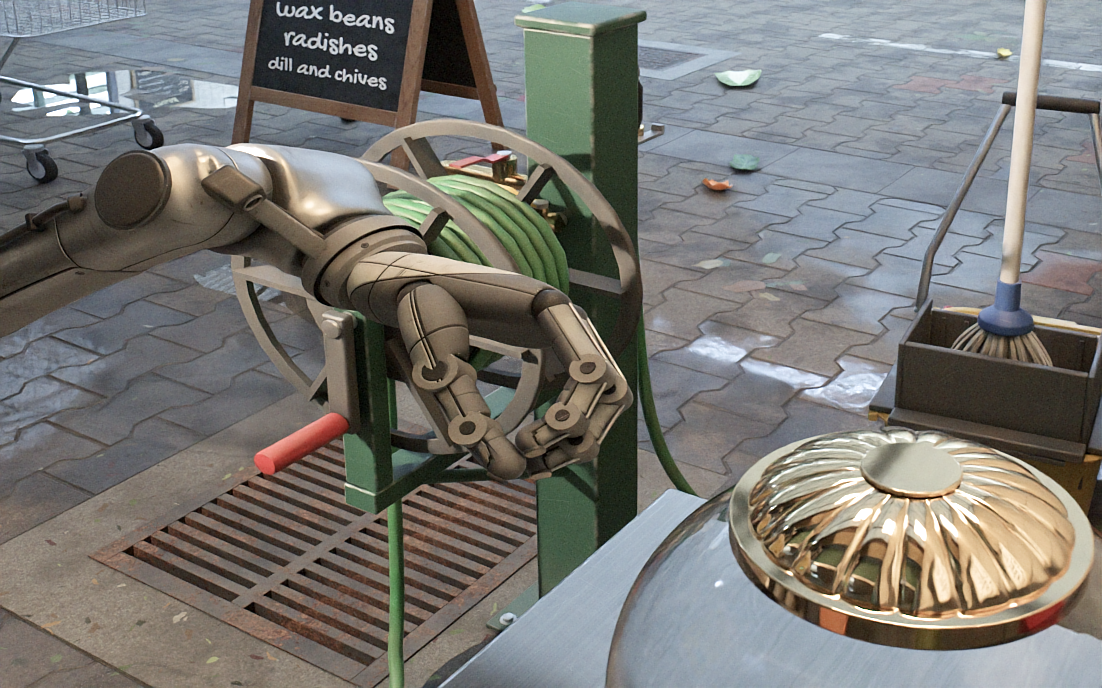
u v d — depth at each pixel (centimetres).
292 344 241.5
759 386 226.1
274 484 194.5
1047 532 32.1
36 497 191.3
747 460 202.3
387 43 329.0
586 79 138.6
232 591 169.7
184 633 161.8
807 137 374.2
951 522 31.5
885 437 35.3
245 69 353.2
